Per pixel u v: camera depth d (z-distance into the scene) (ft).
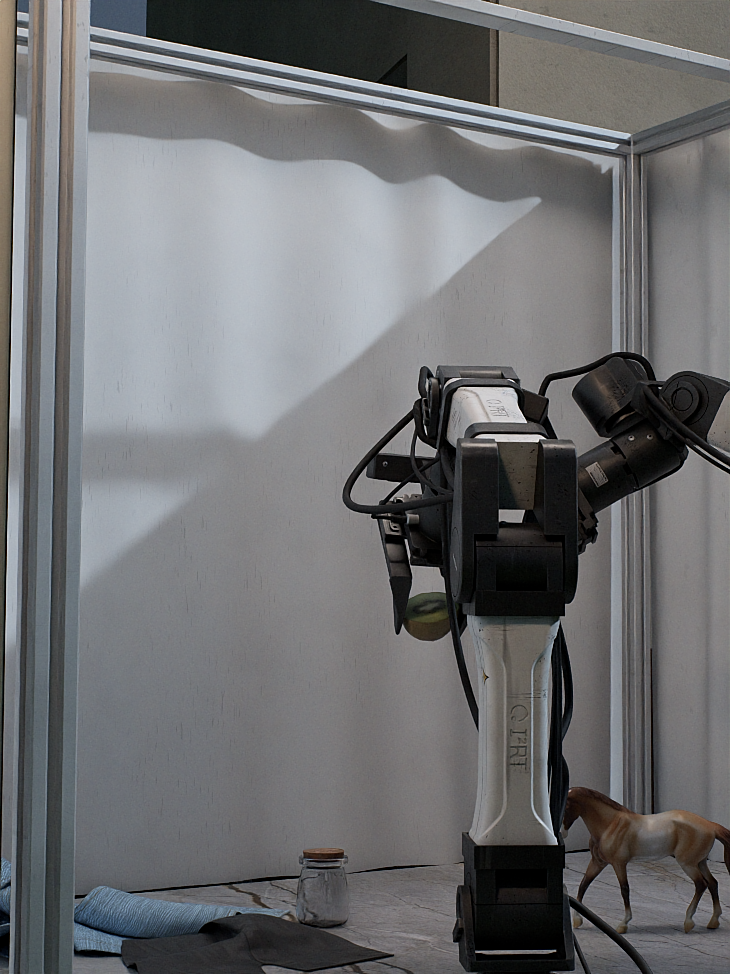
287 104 7.144
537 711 4.102
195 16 16.923
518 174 7.780
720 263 7.606
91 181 6.652
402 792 7.249
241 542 6.892
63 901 3.228
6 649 6.356
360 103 7.168
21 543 3.302
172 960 5.145
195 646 6.751
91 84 6.676
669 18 9.674
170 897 6.410
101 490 6.594
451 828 7.298
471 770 7.441
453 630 4.858
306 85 7.009
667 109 9.629
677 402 5.182
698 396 5.135
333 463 7.119
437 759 7.290
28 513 3.301
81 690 6.506
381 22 11.196
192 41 17.029
